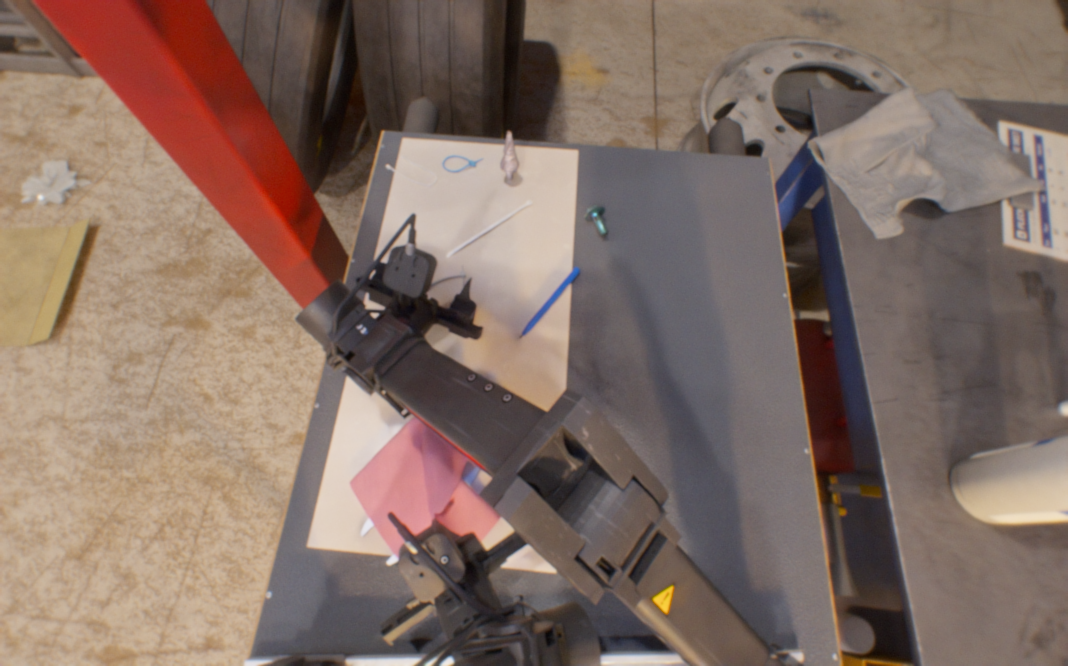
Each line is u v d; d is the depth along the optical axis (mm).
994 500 508
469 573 485
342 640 568
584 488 337
